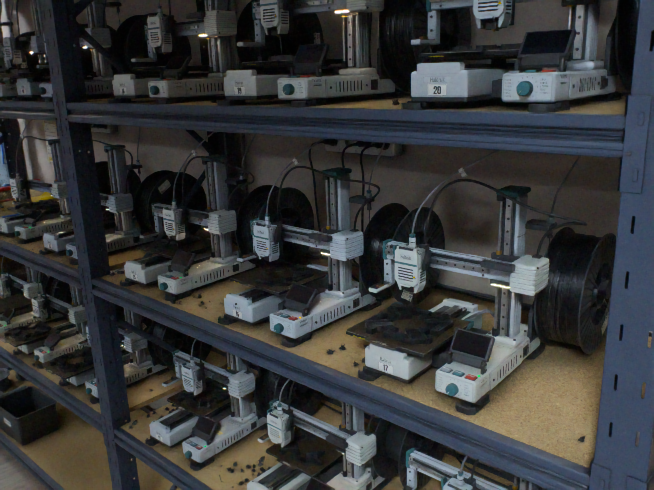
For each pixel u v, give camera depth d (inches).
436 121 37.79
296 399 78.12
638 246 31.53
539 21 57.43
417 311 51.35
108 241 83.84
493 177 64.18
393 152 70.00
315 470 65.26
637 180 30.76
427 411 43.72
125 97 64.13
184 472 71.28
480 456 41.30
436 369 49.84
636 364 32.96
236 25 62.34
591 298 48.84
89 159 72.61
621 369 33.57
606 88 41.97
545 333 49.78
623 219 31.73
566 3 39.86
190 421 77.39
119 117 62.27
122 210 82.79
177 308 64.69
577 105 39.42
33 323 106.05
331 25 73.89
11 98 86.88
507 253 46.89
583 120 31.91
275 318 56.12
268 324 59.80
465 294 65.70
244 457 73.81
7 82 91.52
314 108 44.33
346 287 60.34
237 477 70.20
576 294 46.38
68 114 69.44
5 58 96.37
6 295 115.67
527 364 50.15
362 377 48.60
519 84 35.48
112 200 82.06
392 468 67.74
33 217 93.85
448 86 38.72
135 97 63.04
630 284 32.23
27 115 76.47
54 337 100.37
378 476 67.02
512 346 48.44
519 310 48.89
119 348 79.73
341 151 75.17
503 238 47.09
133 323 90.76
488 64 41.85
